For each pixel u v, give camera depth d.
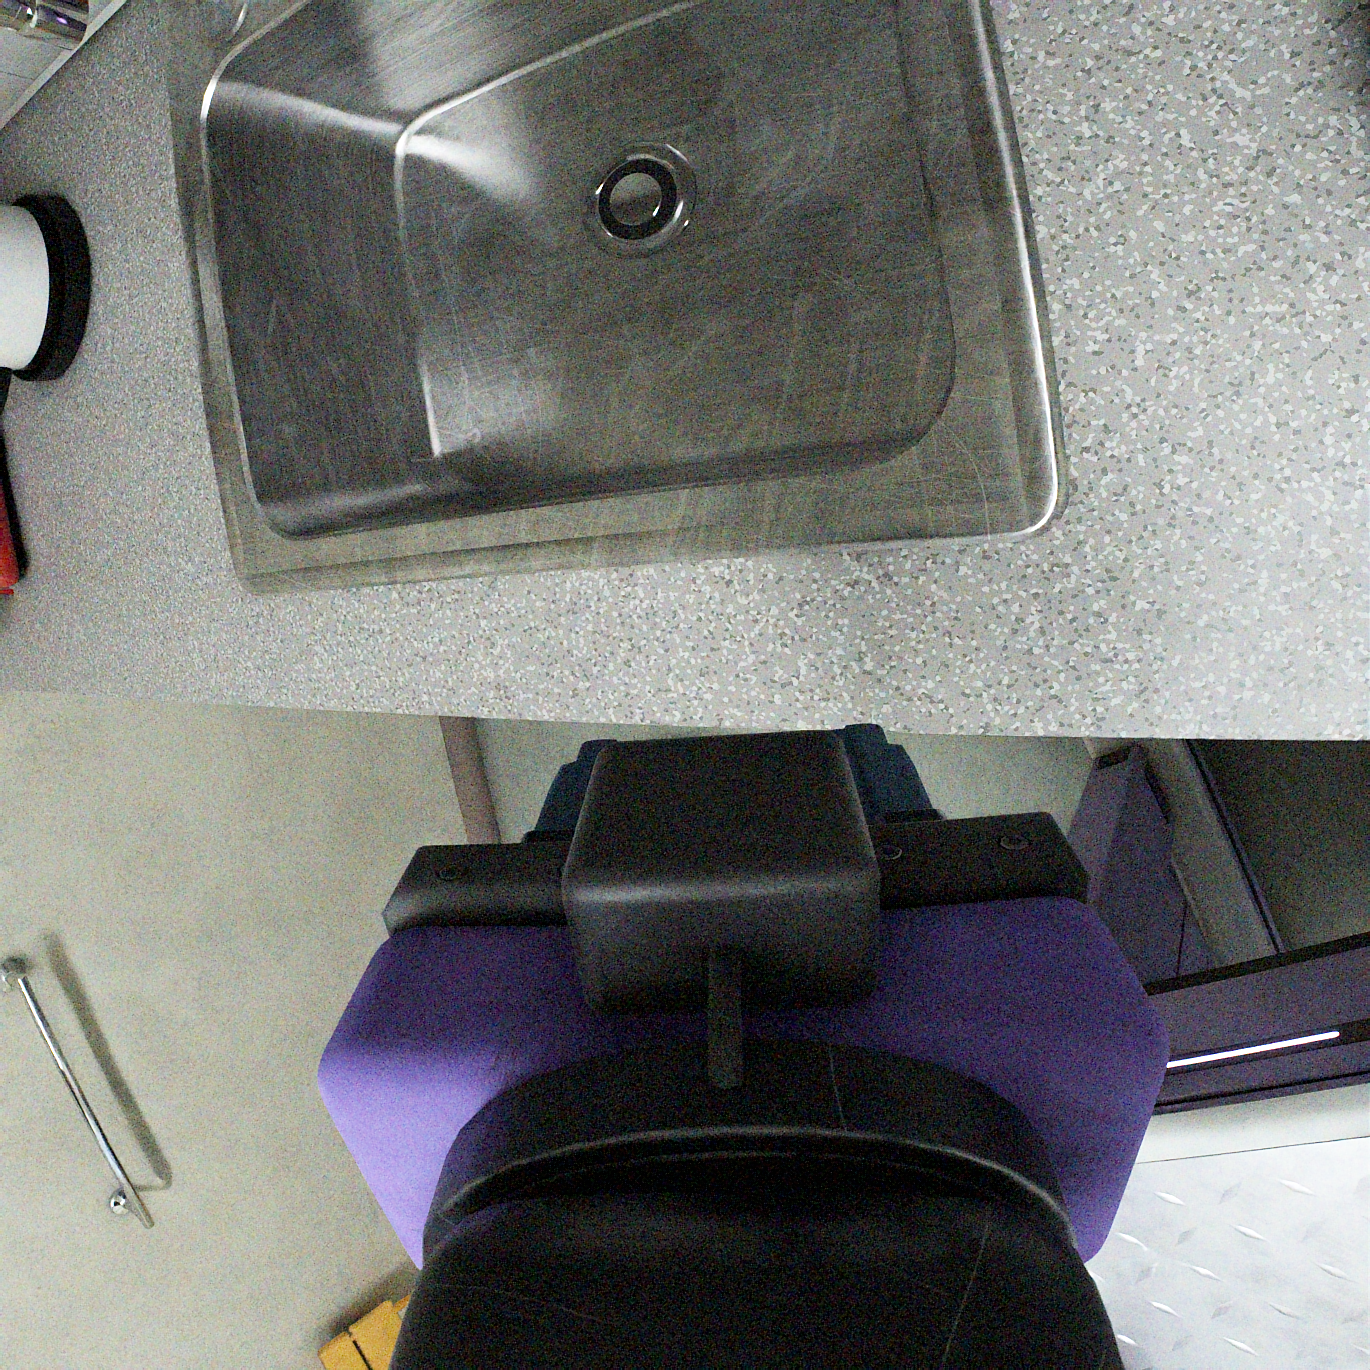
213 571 0.635
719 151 0.533
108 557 0.720
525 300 0.636
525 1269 0.062
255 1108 1.343
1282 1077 0.333
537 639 0.491
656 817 0.099
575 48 0.556
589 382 0.629
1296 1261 0.322
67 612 0.794
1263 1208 0.324
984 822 0.130
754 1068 0.078
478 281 0.652
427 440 0.710
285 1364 1.313
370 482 0.662
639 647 0.459
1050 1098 0.085
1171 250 0.292
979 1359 0.056
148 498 0.661
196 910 1.294
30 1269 0.996
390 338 0.675
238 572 0.611
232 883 1.354
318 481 0.628
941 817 0.142
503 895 0.123
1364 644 0.295
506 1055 0.091
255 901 1.388
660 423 0.610
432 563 0.510
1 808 1.044
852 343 0.530
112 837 1.183
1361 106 0.246
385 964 0.108
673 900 0.089
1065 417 0.330
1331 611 0.299
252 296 0.574
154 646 0.712
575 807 0.158
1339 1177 0.304
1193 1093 0.355
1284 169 0.264
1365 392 0.273
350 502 0.639
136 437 0.650
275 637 0.614
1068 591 0.348
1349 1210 0.305
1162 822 0.954
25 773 1.076
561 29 0.532
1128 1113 0.086
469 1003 0.100
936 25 0.303
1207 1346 0.354
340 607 0.568
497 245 0.635
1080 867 0.116
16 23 0.240
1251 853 1.157
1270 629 0.312
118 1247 1.102
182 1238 1.191
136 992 1.191
